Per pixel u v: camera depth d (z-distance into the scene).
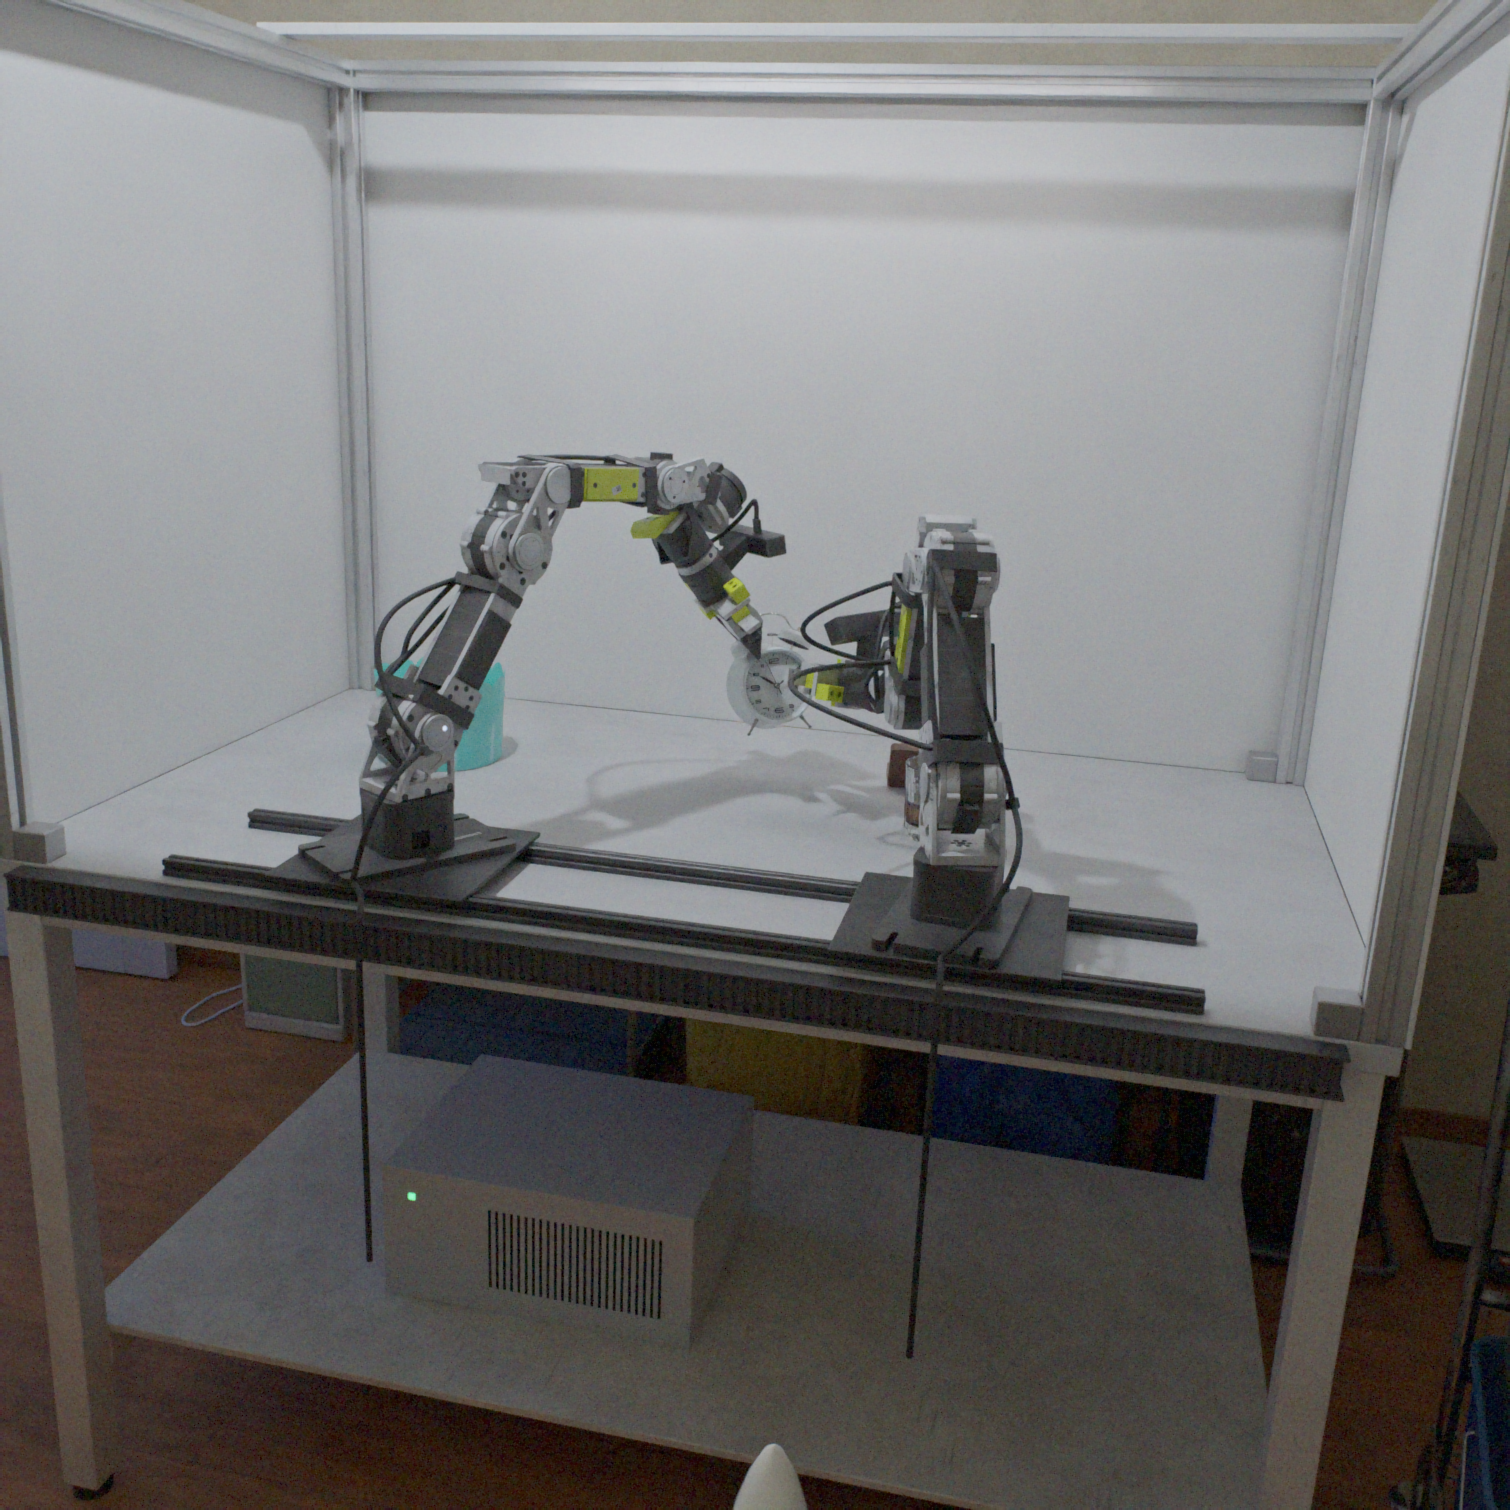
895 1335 1.967
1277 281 2.058
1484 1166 1.728
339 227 2.301
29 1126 1.805
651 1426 1.788
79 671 1.833
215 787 1.977
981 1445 1.781
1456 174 1.562
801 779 2.118
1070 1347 1.958
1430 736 1.320
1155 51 2.569
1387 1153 2.504
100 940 3.423
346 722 2.304
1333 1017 1.398
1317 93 1.953
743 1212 2.177
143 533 1.928
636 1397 1.835
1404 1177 2.834
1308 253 2.040
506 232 2.284
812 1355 1.923
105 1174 2.666
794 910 1.651
